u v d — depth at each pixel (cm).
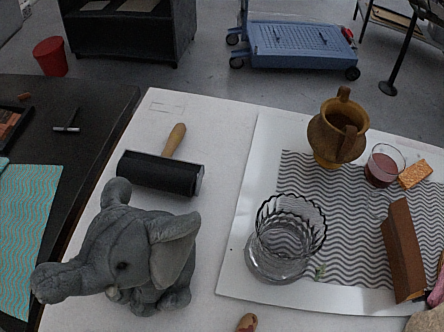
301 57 212.8
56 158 65.7
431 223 56.2
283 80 222.4
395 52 260.5
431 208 58.5
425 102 218.7
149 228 35.5
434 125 203.2
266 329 46.3
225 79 221.0
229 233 56.7
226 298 49.5
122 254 32.8
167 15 194.1
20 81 83.2
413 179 61.3
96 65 231.4
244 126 72.3
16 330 41.3
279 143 68.3
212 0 300.6
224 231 56.9
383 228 54.8
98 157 66.7
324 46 222.4
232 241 54.8
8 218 55.7
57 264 27.8
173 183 56.7
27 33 276.1
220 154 67.4
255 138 69.0
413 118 205.9
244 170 65.1
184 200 60.6
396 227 46.2
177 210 59.2
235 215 57.8
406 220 45.3
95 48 231.5
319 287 49.7
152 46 231.0
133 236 34.0
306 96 213.0
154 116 73.7
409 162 66.1
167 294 45.0
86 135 69.9
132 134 70.2
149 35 241.1
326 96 214.0
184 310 48.1
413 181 60.9
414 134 196.1
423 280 38.4
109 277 32.4
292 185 61.8
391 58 252.7
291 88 217.4
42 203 58.6
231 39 243.5
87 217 57.5
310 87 219.0
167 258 37.2
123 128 80.0
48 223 56.1
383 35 278.9
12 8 251.7
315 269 51.1
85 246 32.4
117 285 33.9
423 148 70.2
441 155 69.1
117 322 46.0
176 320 47.0
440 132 199.2
